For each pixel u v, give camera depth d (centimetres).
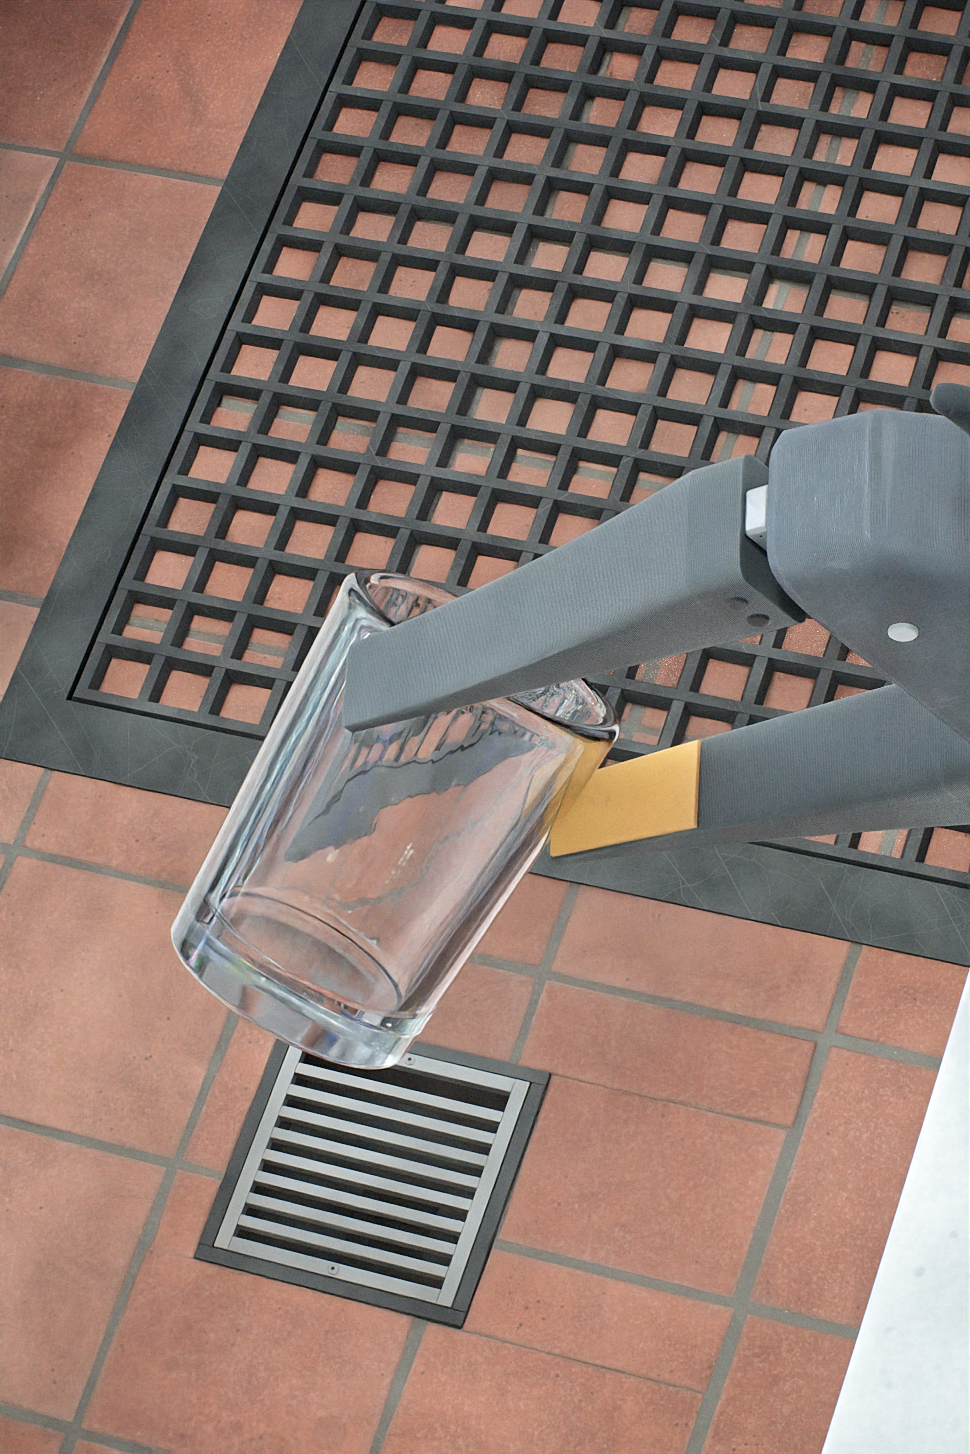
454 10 245.0
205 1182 207.8
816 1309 199.2
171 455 231.4
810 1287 199.8
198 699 223.2
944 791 81.1
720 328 230.9
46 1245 207.2
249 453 230.1
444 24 245.6
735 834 84.1
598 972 210.7
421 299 235.1
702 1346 199.1
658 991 209.6
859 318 229.8
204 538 227.4
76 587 227.5
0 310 239.4
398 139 241.6
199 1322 203.7
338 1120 208.3
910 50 239.6
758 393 228.1
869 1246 200.5
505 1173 205.4
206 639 225.3
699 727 217.4
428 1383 200.2
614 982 210.3
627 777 85.8
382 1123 214.5
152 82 246.9
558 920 212.9
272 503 228.1
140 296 238.4
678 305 230.9
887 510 72.3
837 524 72.5
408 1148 207.1
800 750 83.3
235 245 238.3
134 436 232.5
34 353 237.4
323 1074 209.8
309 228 239.1
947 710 76.8
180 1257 205.8
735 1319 199.7
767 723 84.2
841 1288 199.5
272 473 230.3
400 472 227.9
